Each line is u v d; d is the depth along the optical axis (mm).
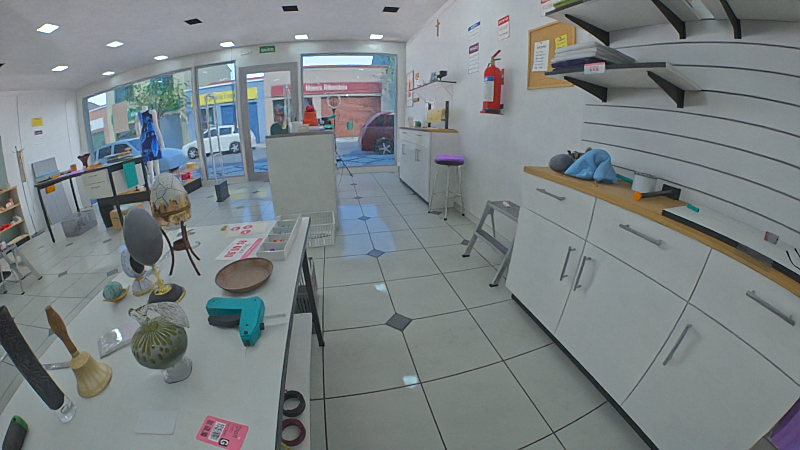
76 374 204
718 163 598
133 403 237
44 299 999
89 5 1007
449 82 2730
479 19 2075
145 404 244
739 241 365
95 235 2184
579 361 930
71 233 2073
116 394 237
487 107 1964
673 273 564
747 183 490
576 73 904
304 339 966
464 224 2671
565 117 1398
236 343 398
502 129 2061
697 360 451
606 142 1130
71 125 2852
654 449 538
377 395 944
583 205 917
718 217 533
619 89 988
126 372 281
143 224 401
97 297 429
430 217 2846
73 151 3010
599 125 1153
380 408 888
